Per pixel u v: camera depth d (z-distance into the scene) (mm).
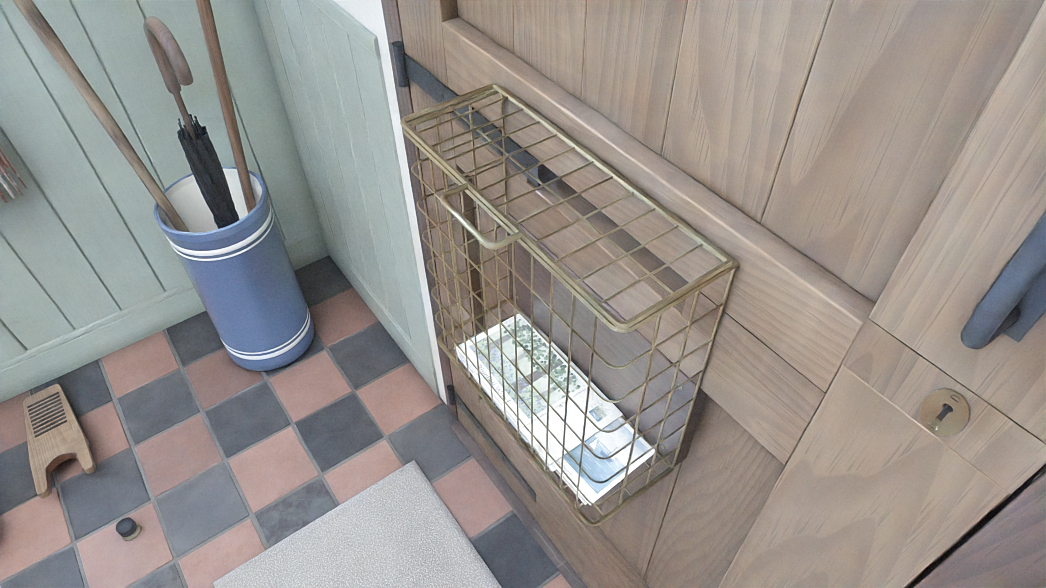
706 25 506
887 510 544
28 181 1397
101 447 1569
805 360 545
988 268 388
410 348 1662
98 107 1246
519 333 936
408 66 922
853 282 500
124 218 1566
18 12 1221
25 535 1430
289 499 1479
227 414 1627
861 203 464
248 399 1655
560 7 638
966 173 375
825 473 587
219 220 1385
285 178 1753
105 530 1436
